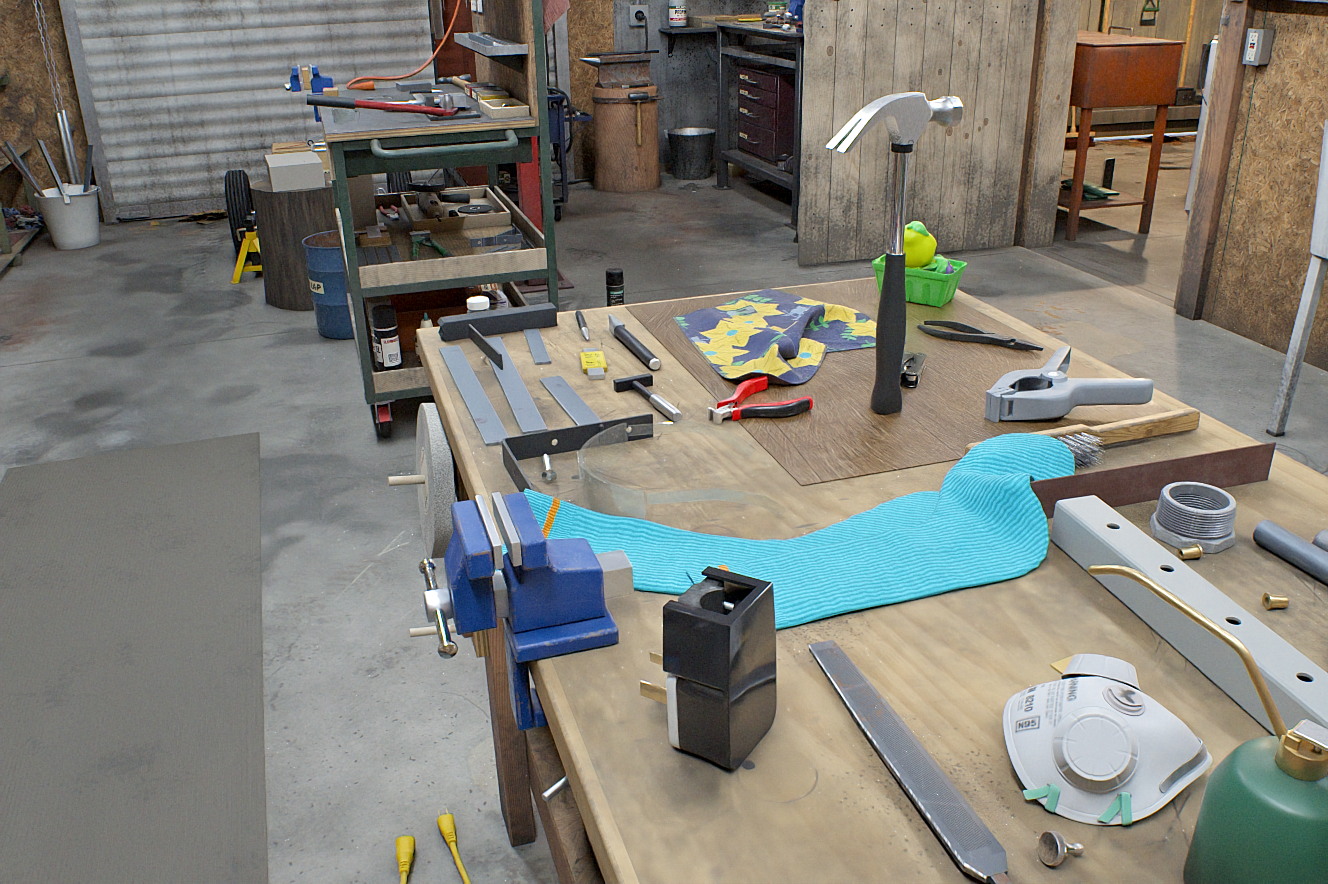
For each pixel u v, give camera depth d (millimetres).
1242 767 513
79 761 1830
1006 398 1087
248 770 1808
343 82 5822
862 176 4491
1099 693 617
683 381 1223
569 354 1312
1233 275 3711
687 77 6426
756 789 628
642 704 702
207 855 1633
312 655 2114
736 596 658
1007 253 4760
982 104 4508
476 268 2884
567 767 681
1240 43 3476
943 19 4313
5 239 4896
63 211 5112
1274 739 528
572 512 901
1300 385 3295
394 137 2688
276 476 2849
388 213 3521
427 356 1317
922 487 974
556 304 2993
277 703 1977
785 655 747
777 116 5481
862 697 691
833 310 1400
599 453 1053
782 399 1165
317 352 3739
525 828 1639
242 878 1590
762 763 648
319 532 2568
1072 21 4454
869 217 4575
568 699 708
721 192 6044
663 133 6517
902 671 728
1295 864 486
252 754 1845
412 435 3076
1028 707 631
